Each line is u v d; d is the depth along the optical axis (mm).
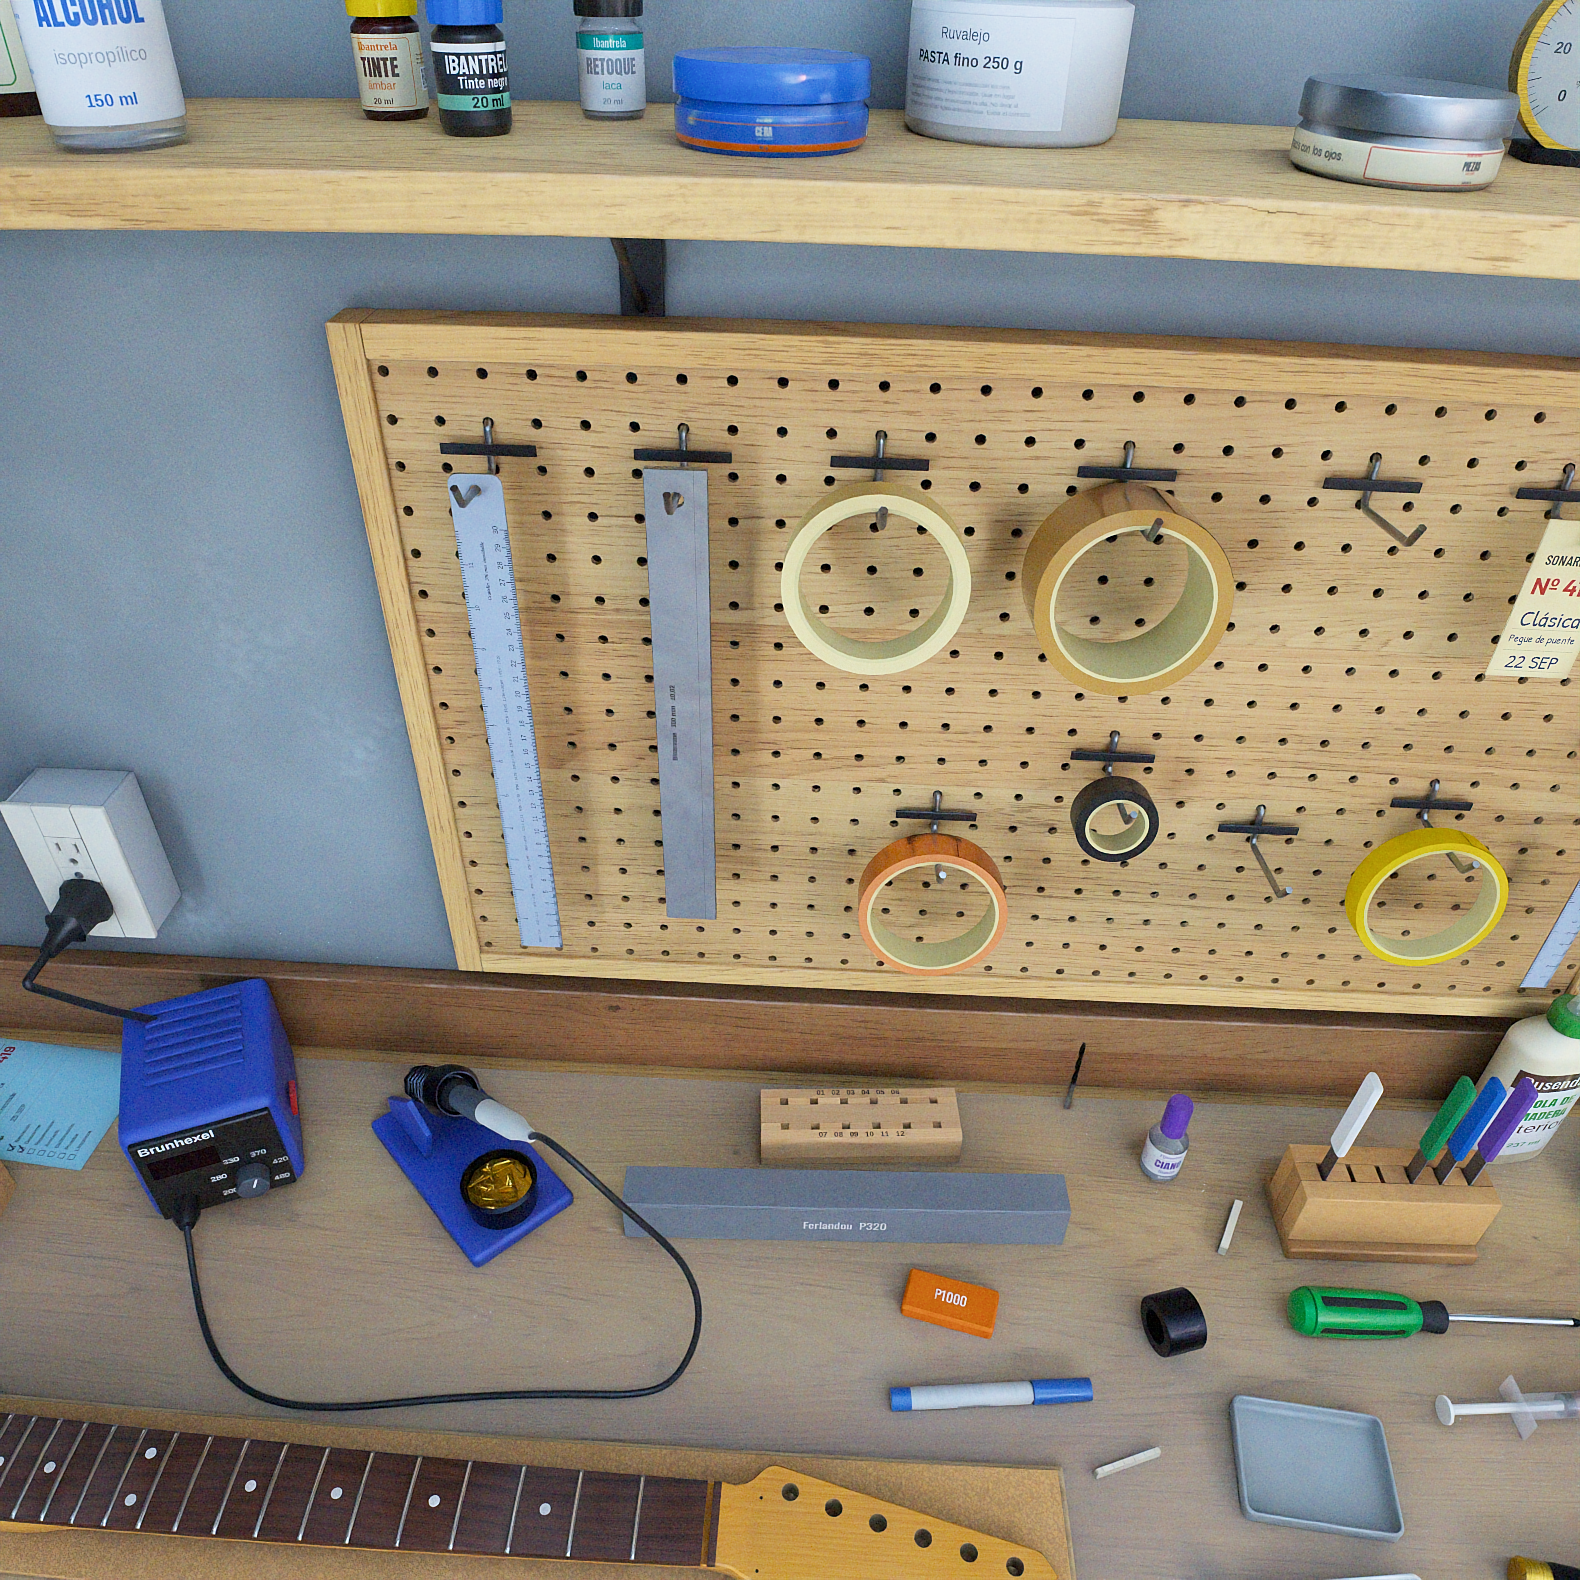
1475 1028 854
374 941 869
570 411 595
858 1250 791
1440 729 686
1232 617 648
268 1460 637
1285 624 649
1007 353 564
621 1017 880
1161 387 574
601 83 466
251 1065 782
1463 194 394
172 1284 757
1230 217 376
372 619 702
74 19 377
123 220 391
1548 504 599
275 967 879
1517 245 376
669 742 669
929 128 452
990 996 873
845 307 581
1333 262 383
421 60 466
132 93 396
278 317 595
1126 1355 734
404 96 465
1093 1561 639
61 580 694
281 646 716
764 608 658
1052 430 589
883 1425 697
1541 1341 743
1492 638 675
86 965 876
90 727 760
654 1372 720
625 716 707
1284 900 772
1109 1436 694
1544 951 741
